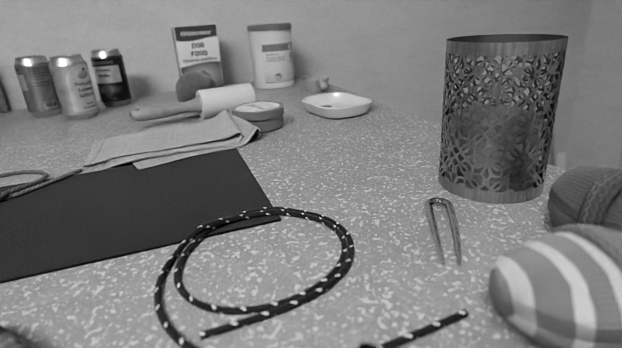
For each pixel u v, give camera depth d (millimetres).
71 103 775
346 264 282
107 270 300
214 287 274
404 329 228
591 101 1550
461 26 1315
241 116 614
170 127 634
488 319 231
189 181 449
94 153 566
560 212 285
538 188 366
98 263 309
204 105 710
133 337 234
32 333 241
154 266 301
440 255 287
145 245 325
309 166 479
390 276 274
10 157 584
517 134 337
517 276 194
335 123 654
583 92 1574
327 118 688
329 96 783
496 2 1332
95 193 432
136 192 429
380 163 475
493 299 209
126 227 356
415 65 1303
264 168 481
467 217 343
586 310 174
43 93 822
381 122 644
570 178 282
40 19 916
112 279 289
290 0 1098
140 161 519
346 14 1166
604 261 183
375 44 1230
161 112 686
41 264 307
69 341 234
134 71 1021
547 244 202
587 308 173
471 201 370
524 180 354
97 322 247
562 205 284
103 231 351
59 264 306
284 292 265
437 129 591
